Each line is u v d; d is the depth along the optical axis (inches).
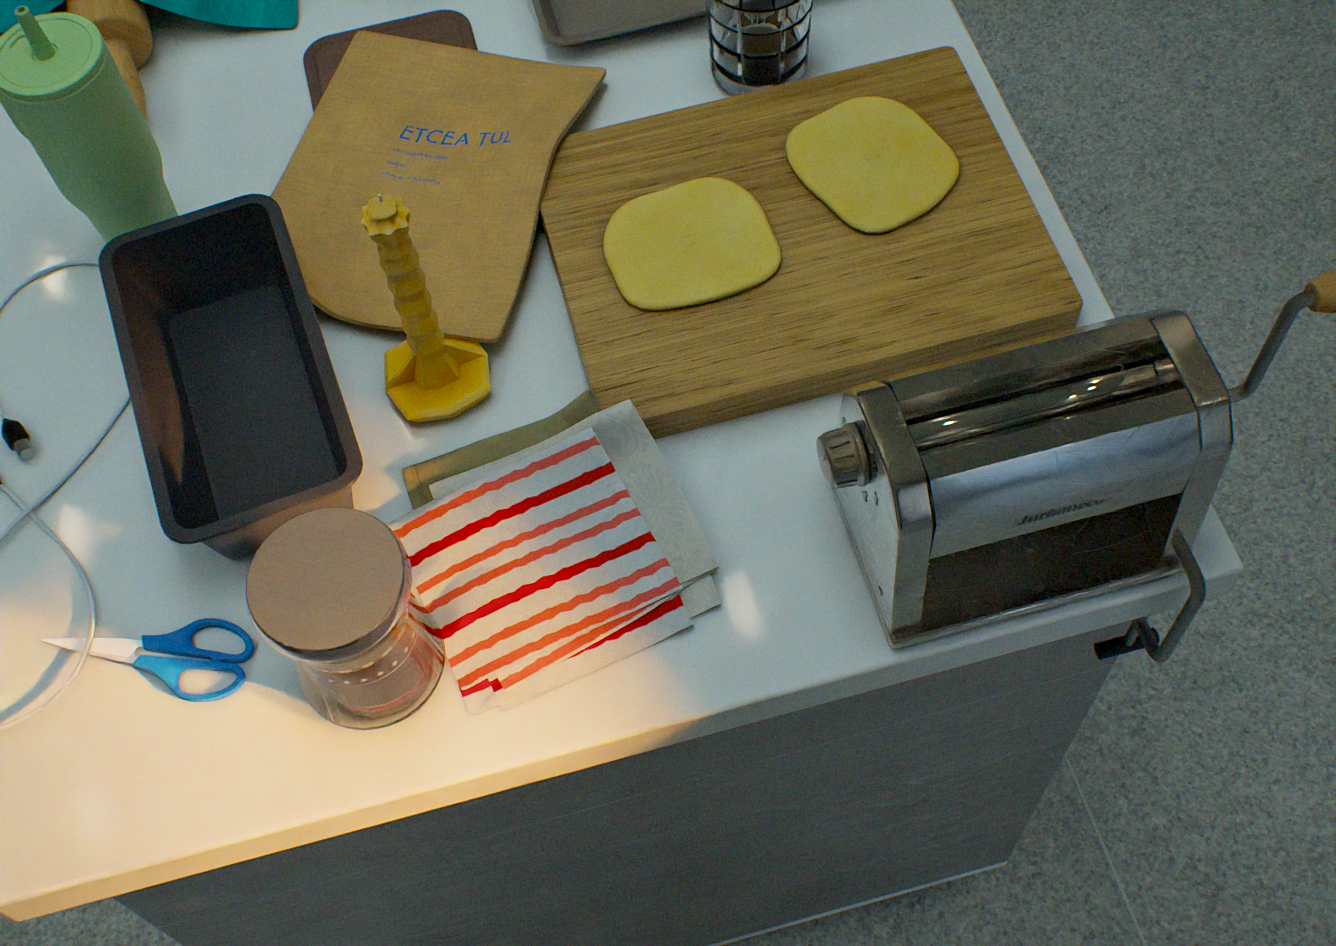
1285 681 70.81
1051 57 91.09
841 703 41.70
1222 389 32.96
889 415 33.11
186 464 39.31
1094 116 88.60
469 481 39.34
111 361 42.57
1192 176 85.97
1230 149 86.78
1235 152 86.65
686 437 40.22
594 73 46.14
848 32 47.20
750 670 36.83
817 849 54.26
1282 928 65.31
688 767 42.96
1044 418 34.35
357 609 32.66
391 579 32.97
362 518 33.77
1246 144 86.89
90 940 68.07
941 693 43.16
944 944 65.81
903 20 47.31
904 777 49.37
